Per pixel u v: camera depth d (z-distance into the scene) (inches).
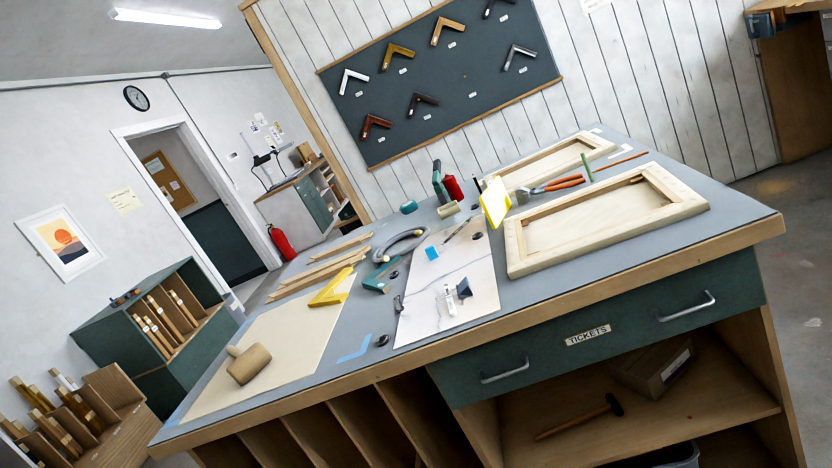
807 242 75.31
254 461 49.50
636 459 44.93
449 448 48.88
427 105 99.64
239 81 268.65
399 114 100.73
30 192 125.75
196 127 210.29
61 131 142.77
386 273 51.58
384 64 96.27
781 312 65.38
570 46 94.08
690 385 43.45
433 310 38.38
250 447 42.96
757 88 94.95
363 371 35.69
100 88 165.15
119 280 141.09
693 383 43.49
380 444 45.68
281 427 48.07
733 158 100.71
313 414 45.80
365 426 44.39
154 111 187.86
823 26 73.38
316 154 335.48
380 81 98.30
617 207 39.67
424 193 108.02
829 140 96.81
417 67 96.78
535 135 101.45
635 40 92.92
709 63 93.70
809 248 73.90
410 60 96.33
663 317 32.29
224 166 219.30
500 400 53.44
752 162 100.79
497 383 36.88
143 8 132.16
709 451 49.00
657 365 43.90
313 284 60.34
